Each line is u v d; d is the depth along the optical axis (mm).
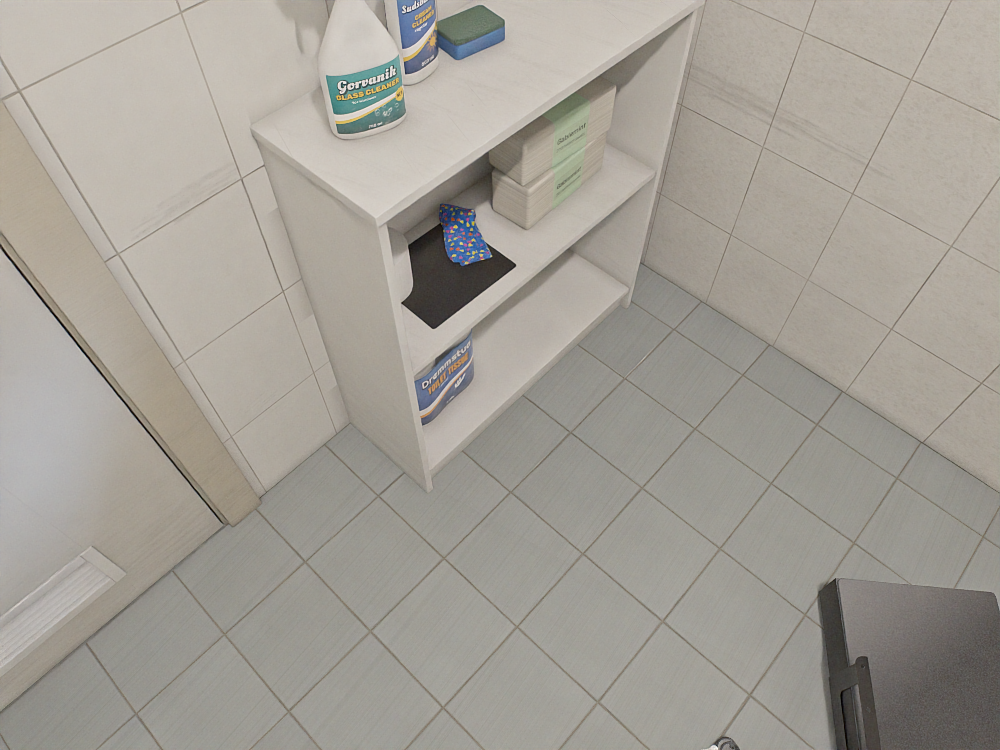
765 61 1325
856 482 1572
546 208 1387
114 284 949
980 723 1196
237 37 893
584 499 1553
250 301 1187
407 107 1004
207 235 1040
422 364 1211
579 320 1728
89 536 1218
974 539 1494
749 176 1514
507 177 1321
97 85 797
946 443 1577
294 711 1315
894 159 1267
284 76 980
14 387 940
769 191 1502
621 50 1083
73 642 1352
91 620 1356
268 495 1560
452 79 1041
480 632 1396
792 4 1223
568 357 1765
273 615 1415
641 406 1685
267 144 976
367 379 1347
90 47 767
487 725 1302
